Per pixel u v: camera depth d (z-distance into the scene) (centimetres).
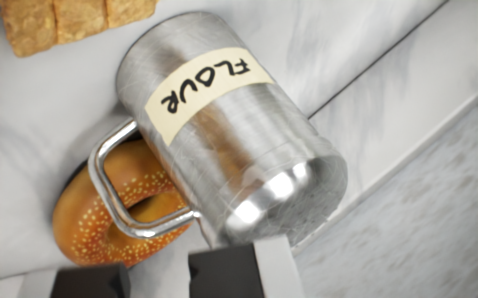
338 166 25.8
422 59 42.4
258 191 24.0
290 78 39.2
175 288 45.0
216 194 24.9
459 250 40.5
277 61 36.9
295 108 27.4
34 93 27.6
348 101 43.7
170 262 45.7
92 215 32.3
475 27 41.4
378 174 41.4
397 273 41.8
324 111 44.3
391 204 43.3
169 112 26.9
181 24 28.5
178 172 26.8
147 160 32.8
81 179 32.4
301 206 25.2
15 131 28.7
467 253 40.3
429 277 40.8
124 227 27.2
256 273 8.1
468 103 40.4
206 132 25.7
